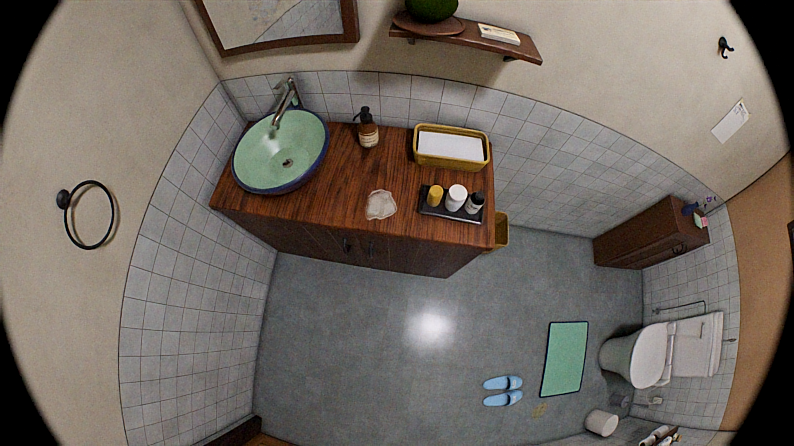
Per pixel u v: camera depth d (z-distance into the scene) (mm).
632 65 384
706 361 426
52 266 162
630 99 490
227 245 976
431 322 1356
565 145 793
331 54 623
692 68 240
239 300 1091
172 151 582
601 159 791
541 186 1088
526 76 582
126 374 350
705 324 547
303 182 704
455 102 744
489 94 681
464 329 1338
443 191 786
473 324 1348
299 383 1207
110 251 374
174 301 643
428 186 784
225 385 900
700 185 611
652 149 619
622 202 1015
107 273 358
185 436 514
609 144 701
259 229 1000
